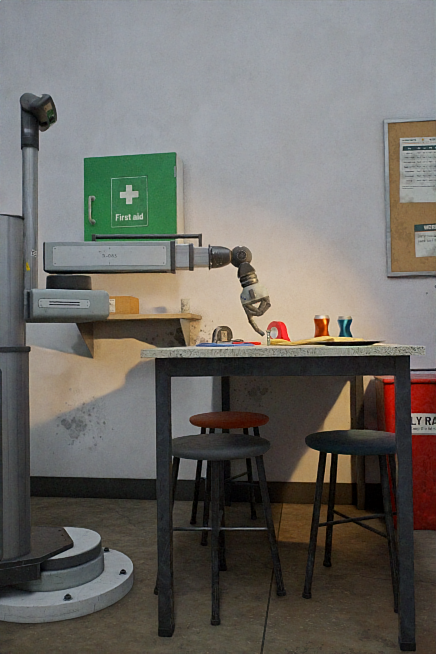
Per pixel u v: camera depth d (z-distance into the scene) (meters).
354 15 2.719
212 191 2.798
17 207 2.941
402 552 1.419
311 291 2.721
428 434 2.292
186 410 2.794
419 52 2.673
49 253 1.815
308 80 2.743
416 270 2.639
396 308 2.664
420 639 1.465
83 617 1.610
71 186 2.902
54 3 2.936
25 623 1.578
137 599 1.720
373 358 1.442
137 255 1.828
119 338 2.849
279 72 2.764
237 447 1.642
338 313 2.701
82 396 2.870
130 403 2.834
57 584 1.677
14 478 1.638
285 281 2.739
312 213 2.728
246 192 2.774
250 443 1.689
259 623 1.564
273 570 1.923
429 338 2.640
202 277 2.796
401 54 2.684
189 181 2.815
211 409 2.777
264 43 2.777
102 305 1.775
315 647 1.436
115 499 2.821
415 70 2.673
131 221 2.676
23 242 1.747
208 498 2.191
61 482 2.872
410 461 1.421
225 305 2.777
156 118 2.846
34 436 2.902
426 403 2.293
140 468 2.820
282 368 1.474
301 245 2.732
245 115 2.783
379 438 1.745
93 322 2.870
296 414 2.719
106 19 2.894
